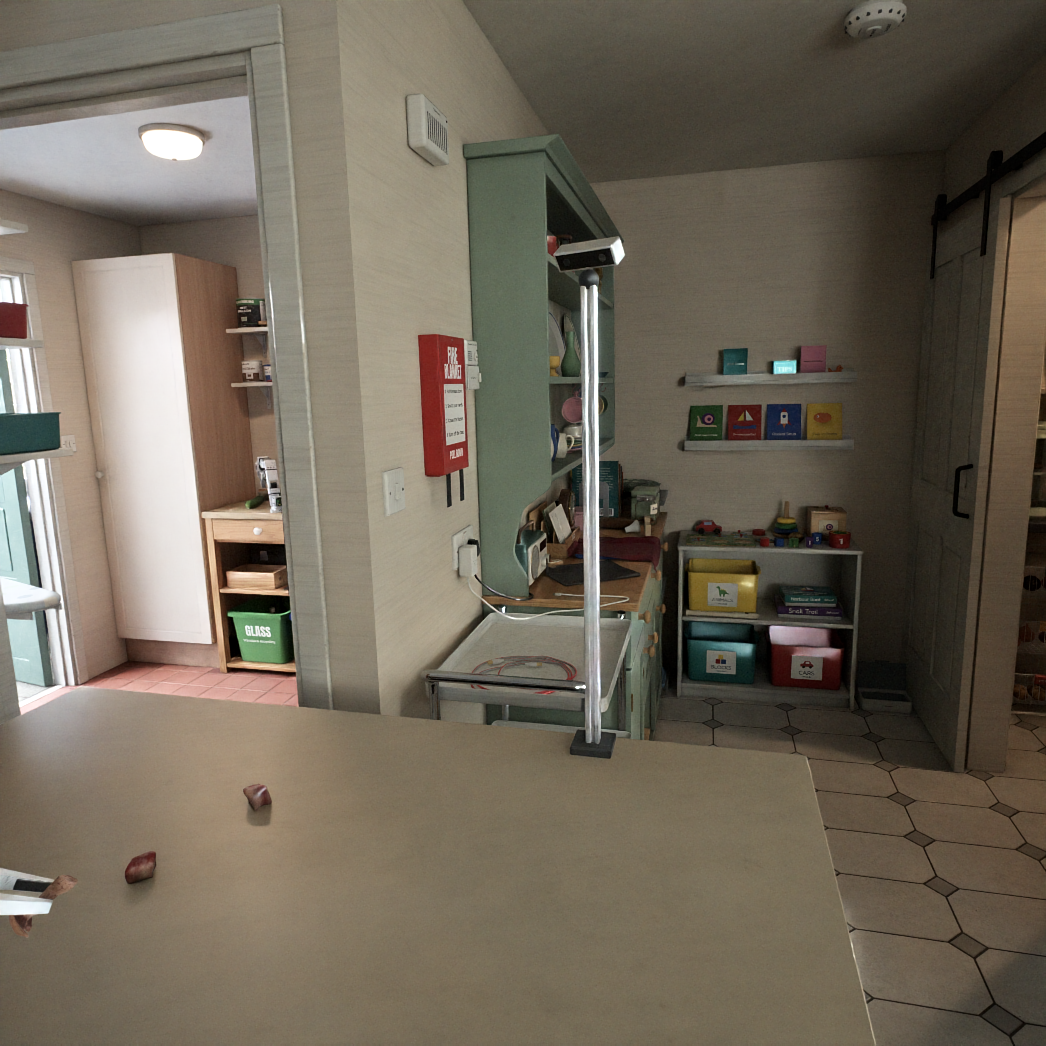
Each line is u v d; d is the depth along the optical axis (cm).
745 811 92.3
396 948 71.2
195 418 370.8
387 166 140.5
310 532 137.1
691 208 338.9
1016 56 220.7
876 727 307.9
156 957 70.9
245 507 383.2
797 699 331.4
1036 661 335.6
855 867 220.5
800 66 223.6
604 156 307.3
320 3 121.2
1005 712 266.3
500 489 197.2
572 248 97.5
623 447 365.4
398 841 88.0
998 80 238.4
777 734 304.1
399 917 75.4
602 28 196.3
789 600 330.0
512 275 186.6
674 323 349.4
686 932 72.3
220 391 389.4
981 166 268.9
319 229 127.9
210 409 381.8
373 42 133.8
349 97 125.4
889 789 261.5
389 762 106.7
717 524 360.5
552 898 77.6
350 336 129.9
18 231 188.2
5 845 89.3
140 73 131.2
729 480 355.5
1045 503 310.9
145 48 128.7
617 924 73.6
